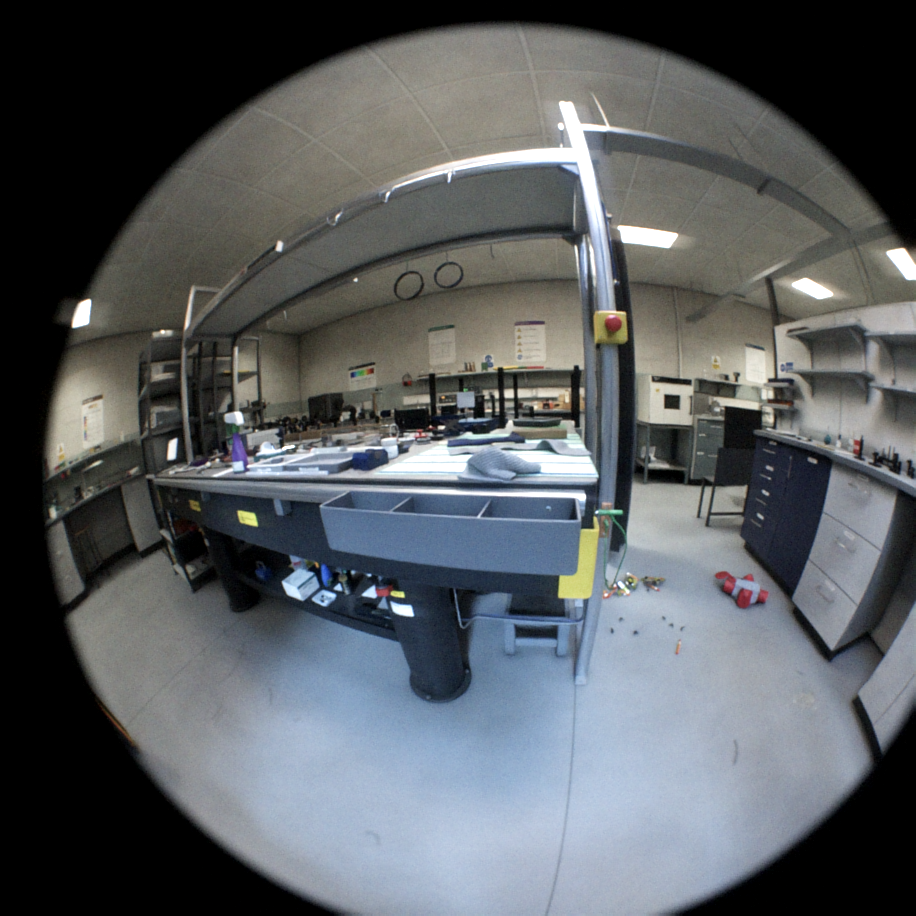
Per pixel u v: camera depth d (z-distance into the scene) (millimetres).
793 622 893
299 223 1256
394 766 566
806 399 1268
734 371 3225
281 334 3805
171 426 1001
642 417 3455
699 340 3228
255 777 302
